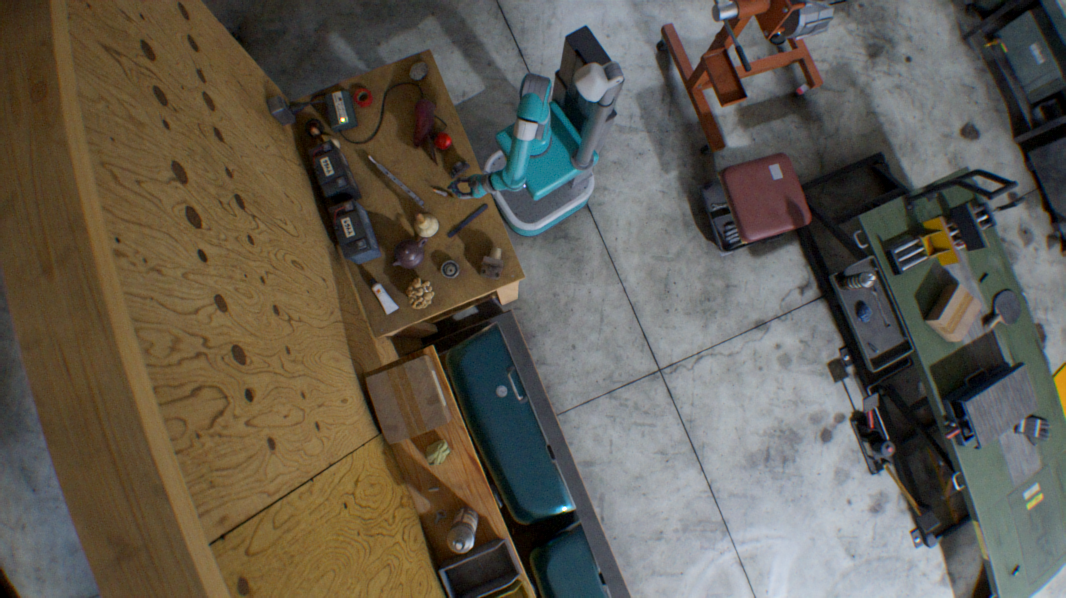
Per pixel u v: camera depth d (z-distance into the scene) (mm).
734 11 2012
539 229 2565
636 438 2654
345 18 2863
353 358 1449
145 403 557
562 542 1707
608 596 1696
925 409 2746
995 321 2227
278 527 743
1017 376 2092
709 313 2753
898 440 2655
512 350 2135
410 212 1831
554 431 2103
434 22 2884
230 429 730
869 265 2307
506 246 1833
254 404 828
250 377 851
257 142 1349
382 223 1822
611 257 2765
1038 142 3004
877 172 2809
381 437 1407
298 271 1291
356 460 1164
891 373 2703
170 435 595
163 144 842
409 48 2857
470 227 1835
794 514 2642
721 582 2582
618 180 2820
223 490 653
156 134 829
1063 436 2207
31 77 584
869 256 2278
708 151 2796
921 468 2704
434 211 1836
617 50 2915
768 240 2690
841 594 2599
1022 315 2269
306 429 980
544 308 2714
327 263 1569
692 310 2751
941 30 3060
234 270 946
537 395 2117
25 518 2423
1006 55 2880
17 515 2420
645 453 2647
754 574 2594
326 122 1858
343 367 1337
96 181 626
